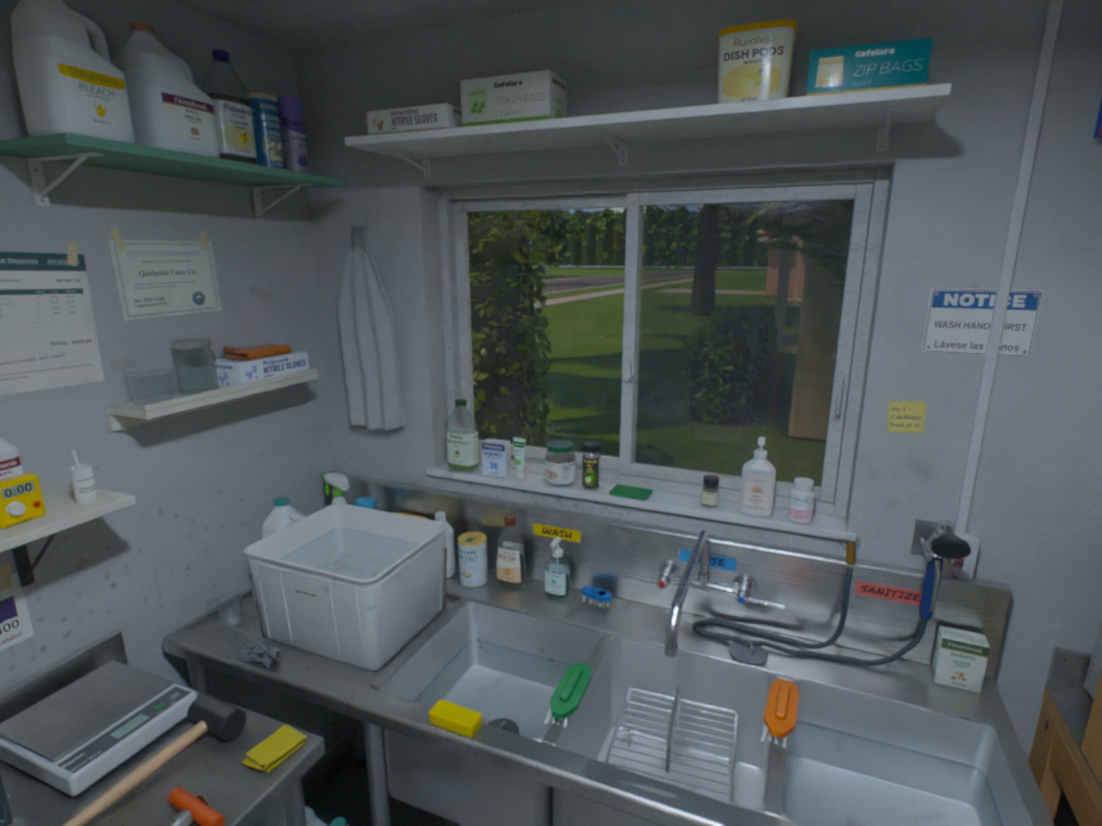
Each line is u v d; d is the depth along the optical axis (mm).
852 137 1312
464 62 1601
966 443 1364
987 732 1279
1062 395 1276
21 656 1293
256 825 1116
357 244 1862
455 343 1937
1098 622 1347
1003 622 1374
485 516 1854
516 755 1193
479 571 1793
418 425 1933
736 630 1595
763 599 1578
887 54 1122
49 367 1288
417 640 1550
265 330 1790
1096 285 1214
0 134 1175
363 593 1385
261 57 1688
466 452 1884
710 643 1541
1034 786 1125
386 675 1420
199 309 1590
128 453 1459
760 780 1475
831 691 1393
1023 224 1235
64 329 1307
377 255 1844
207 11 1512
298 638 1521
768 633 1561
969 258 1283
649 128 1314
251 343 1749
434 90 1651
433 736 1258
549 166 1579
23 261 1228
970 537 1386
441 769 1350
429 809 1396
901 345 1368
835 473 1579
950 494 1400
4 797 1042
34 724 1198
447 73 1626
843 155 1326
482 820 1338
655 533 1651
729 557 1587
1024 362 1288
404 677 1470
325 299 1958
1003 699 1459
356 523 1784
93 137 1101
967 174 1251
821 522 1550
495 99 1416
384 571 1412
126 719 1224
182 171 1400
